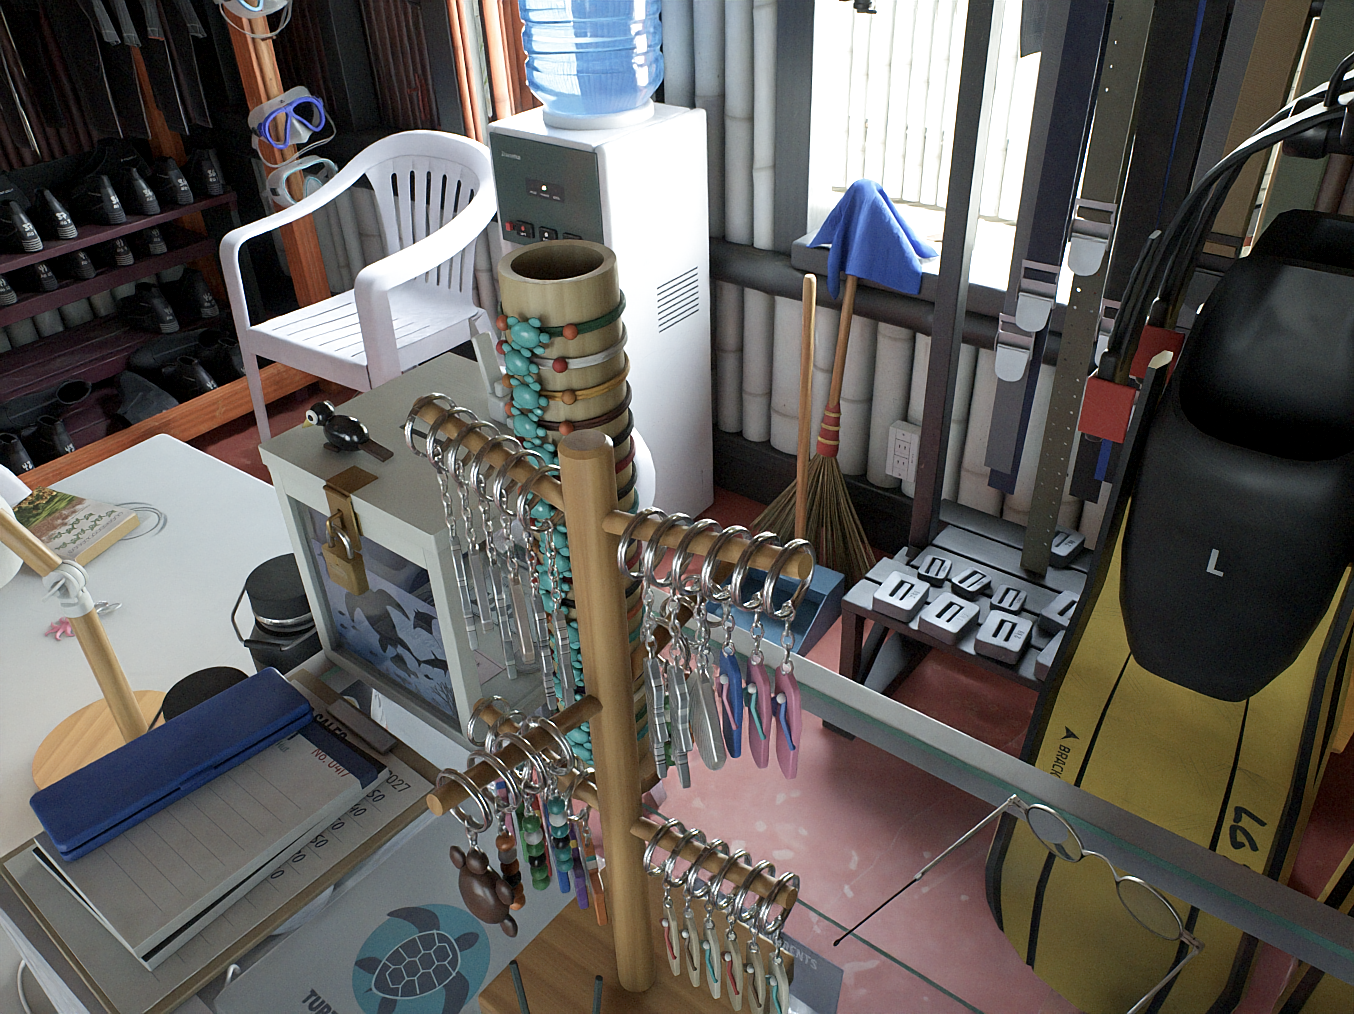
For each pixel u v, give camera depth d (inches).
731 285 96.68
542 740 14.74
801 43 80.43
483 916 14.91
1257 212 78.64
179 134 129.19
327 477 24.04
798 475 87.73
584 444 13.39
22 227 106.22
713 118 89.07
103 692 40.39
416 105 117.89
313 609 28.09
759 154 87.52
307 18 119.69
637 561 21.96
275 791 24.15
